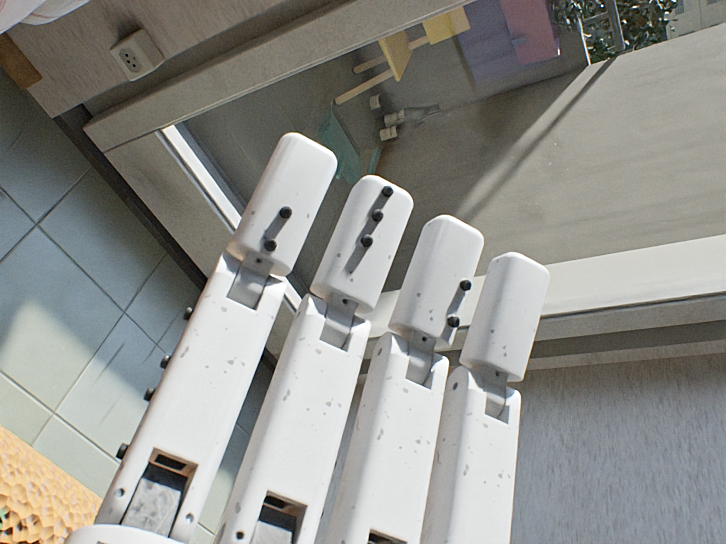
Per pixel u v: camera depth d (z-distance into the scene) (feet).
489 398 0.412
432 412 0.378
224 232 4.039
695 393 3.494
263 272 0.378
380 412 0.364
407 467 0.351
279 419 0.331
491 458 0.381
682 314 3.512
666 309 3.516
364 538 0.319
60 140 3.662
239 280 0.367
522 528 3.389
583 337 4.037
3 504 0.403
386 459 0.348
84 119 3.816
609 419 3.637
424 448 0.363
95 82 3.342
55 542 0.430
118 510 0.274
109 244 3.864
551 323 3.859
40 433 3.225
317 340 0.365
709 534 2.909
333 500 4.165
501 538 0.357
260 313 0.357
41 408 3.257
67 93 3.454
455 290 0.417
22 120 3.451
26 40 3.249
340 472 4.323
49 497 0.439
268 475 0.312
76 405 3.451
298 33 2.855
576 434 3.668
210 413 0.314
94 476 3.470
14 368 3.161
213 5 2.822
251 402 4.841
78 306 3.580
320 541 3.961
